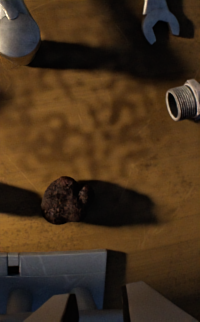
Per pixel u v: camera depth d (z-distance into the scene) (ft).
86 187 1.200
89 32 1.234
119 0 1.225
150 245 1.305
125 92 1.253
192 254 1.313
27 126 1.258
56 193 1.201
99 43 1.237
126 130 1.262
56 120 1.258
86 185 1.212
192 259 1.316
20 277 1.272
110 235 1.298
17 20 1.036
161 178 1.282
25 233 1.291
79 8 1.226
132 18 1.231
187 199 1.292
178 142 1.272
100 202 1.286
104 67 1.245
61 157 1.266
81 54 1.240
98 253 1.269
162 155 1.275
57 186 1.202
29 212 1.284
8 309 1.168
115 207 1.288
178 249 1.310
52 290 1.279
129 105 1.255
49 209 1.184
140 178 1.281
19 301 1.194
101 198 1.284
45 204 1.202
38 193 1.279
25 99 1.250
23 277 1.273
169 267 1.316
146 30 1.209
